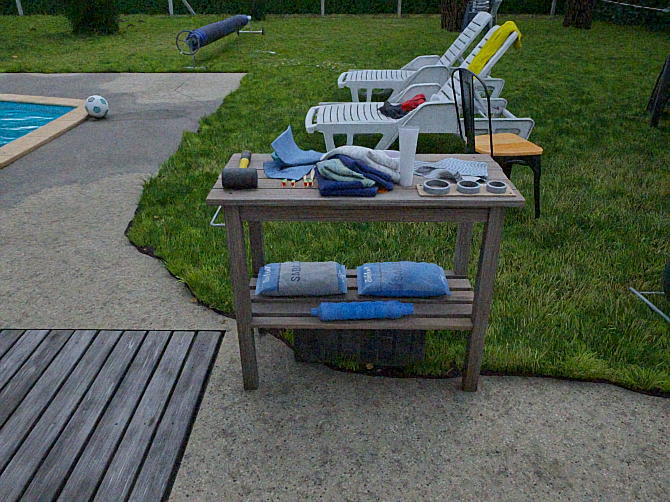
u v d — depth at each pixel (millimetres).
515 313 2219
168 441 1612
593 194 3397
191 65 8205
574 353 1927
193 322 2172
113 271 2545
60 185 3578
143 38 11308
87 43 10675
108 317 2205
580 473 1513
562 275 2444
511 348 1889
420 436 1636
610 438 1627
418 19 15876
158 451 1578
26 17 17068
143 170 3845
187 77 7259
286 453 1579
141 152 4231
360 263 2600
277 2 18052
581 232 2849
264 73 7427
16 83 6896
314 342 1897
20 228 2976
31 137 4491
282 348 2020
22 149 4189
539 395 1792
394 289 1797
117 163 3988
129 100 5958
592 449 1589
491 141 2708
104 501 1429
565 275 2433
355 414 1718
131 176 3732
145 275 2510
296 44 10433
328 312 1674
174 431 1647
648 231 2877
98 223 3033
